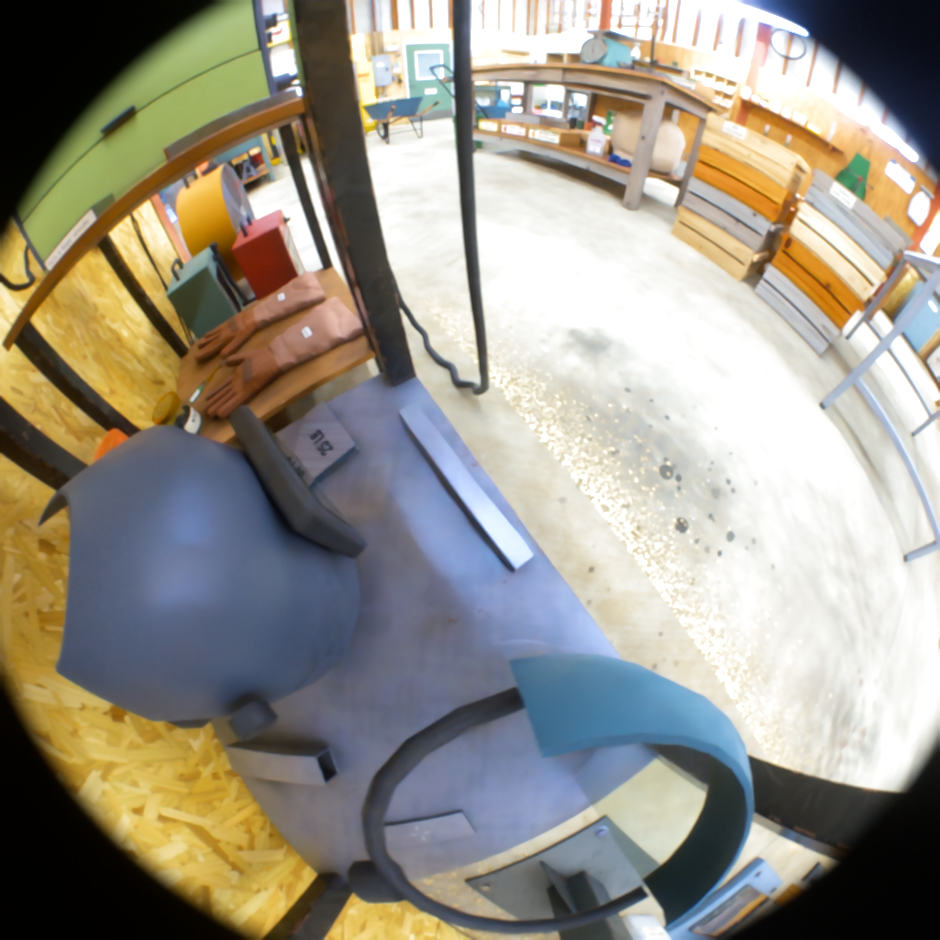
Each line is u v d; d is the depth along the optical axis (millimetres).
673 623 499
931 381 1200
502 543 328
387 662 292
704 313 912
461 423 688
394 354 399
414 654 297
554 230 1131
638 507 604
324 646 200
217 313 665
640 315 874
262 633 133
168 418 392
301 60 73
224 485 141
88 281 254
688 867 50
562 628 310
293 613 158
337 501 372
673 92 671
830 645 414
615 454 657
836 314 705
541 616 317
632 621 507
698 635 483
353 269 271
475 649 301
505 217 1186
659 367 775
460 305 869
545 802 214
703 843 60
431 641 304
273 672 139
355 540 221
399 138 2797
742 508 597
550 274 955
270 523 163
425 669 290
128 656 64
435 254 1017
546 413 701
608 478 633
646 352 798
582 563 558
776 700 386
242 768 179
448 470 364
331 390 733
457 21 80
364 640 301
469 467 394
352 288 423
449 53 2858
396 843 176
